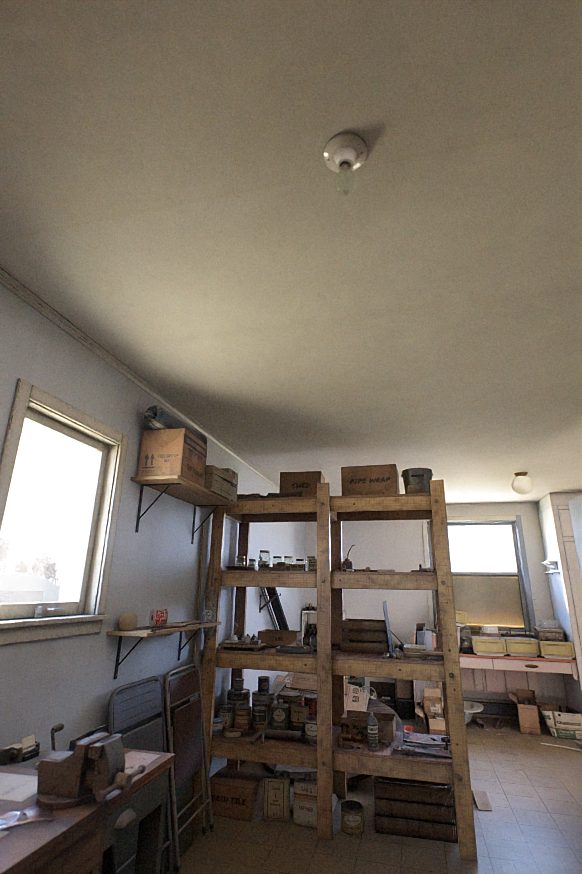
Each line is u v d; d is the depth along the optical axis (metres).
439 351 2.239
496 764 3.831
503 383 2.567
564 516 5.182
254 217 1.452
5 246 1.598
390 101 1.100
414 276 1.709
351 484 3.472
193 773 2.636
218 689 3.385
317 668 2.924
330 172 1.290
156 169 1.291
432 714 4.692
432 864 2.408
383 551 6.140
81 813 1.037
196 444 2.673
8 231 1.529
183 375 2.546
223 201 1.394
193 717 2.729
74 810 1.050
